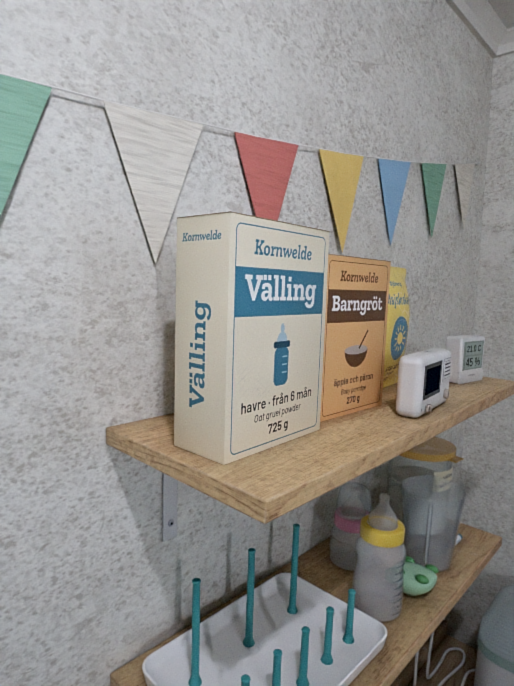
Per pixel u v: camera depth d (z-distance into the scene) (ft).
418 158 2.950
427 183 3.019
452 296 3.587
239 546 2.082
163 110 1.569
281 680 1.614
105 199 1.453
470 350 2.443
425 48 2.882
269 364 1.334
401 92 2.715
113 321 1.518
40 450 1.385
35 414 1.363
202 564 1.925
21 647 1.396
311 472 1.206
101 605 1.591
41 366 1.362
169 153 1.578
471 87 3.475
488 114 3.787
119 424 1.573
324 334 1.625
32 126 1.245
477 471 4.057
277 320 1.341
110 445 1.510
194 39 1.628
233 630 1.852
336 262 1.629
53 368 1.389
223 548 2.008
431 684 3.684
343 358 1.717
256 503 1.058
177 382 1.342
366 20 2.383
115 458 1.575
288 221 2.096
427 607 2.037
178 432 1.354
